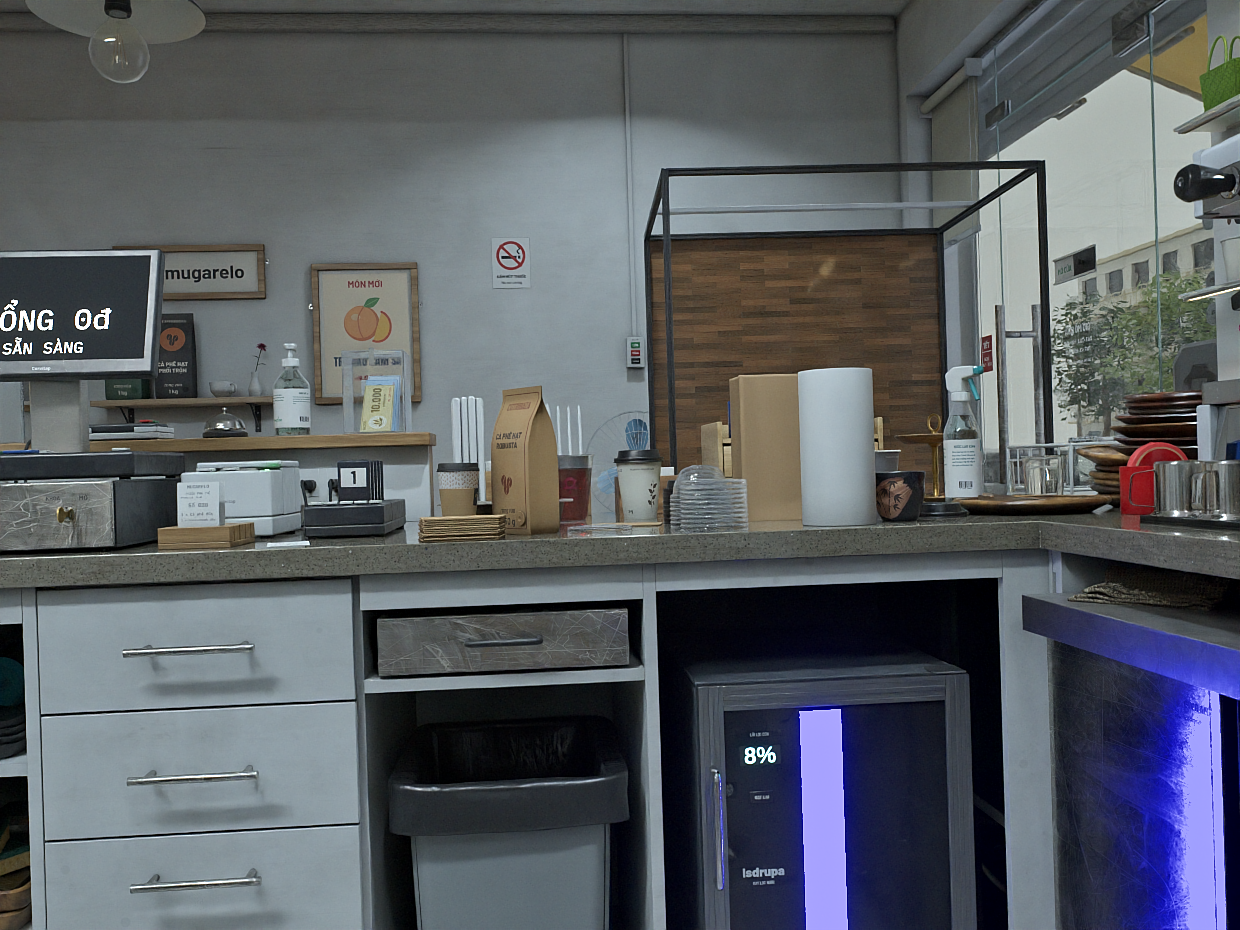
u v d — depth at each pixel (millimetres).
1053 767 1541
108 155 4276
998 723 2343
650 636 1555
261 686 1510
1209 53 2494
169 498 1774
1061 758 1508
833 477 1607
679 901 1861
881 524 1616
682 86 4465
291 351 2201
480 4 4273
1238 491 1320
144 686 1497
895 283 4099
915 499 1656
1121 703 1349
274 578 1531
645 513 2006
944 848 1612
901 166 3174
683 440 4072
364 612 1560
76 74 4266
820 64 4514
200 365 4304
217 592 1505
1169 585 1406
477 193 4395
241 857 1507
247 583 1508
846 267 4093
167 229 4294
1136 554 1333
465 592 1533
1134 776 1325
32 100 4252
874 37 4533
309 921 1515
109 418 4275
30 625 1484
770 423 1811
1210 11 2486
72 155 4264
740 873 1587
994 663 2342
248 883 1465
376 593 1523
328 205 4346
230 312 4314
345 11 4299
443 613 1573
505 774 1934
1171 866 1253
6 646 1707
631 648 1734
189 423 4300
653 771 1555
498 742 1939
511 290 4406
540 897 1585
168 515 1766
